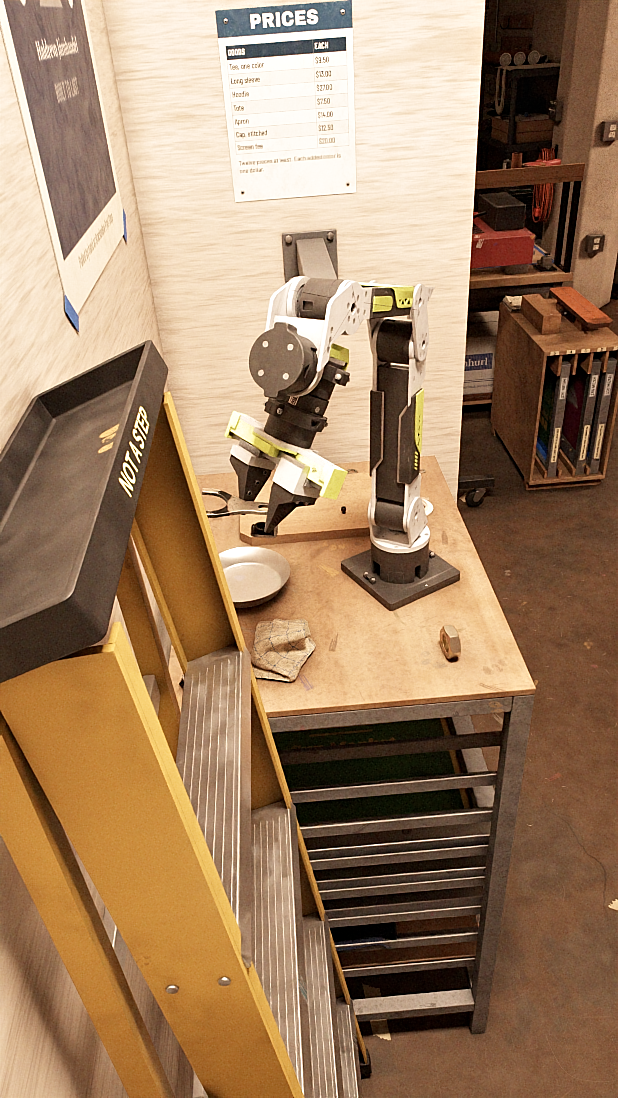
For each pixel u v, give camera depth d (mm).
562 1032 1592
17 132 717
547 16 5315
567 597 2756
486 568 2929
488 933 1383
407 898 1392
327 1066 1022
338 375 810
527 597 2770
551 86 5350
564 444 3498
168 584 807
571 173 3275
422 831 1299
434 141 1331
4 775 438
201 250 1410
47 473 599
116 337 1084
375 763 1471
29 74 765
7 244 663
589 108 4630
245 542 1381
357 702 1041
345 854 1291
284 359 756
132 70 1248
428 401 1602
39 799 464
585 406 3163
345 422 1618
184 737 777
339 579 1273
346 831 1242
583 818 2006
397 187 1369
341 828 1237
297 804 1405
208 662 854
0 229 649
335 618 1191
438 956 1507
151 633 834
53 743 435
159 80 1258
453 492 1730
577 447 3288
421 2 1219
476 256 2788
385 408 1081
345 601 1224
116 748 440
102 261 1027
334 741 1522
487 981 1480
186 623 840
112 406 659
